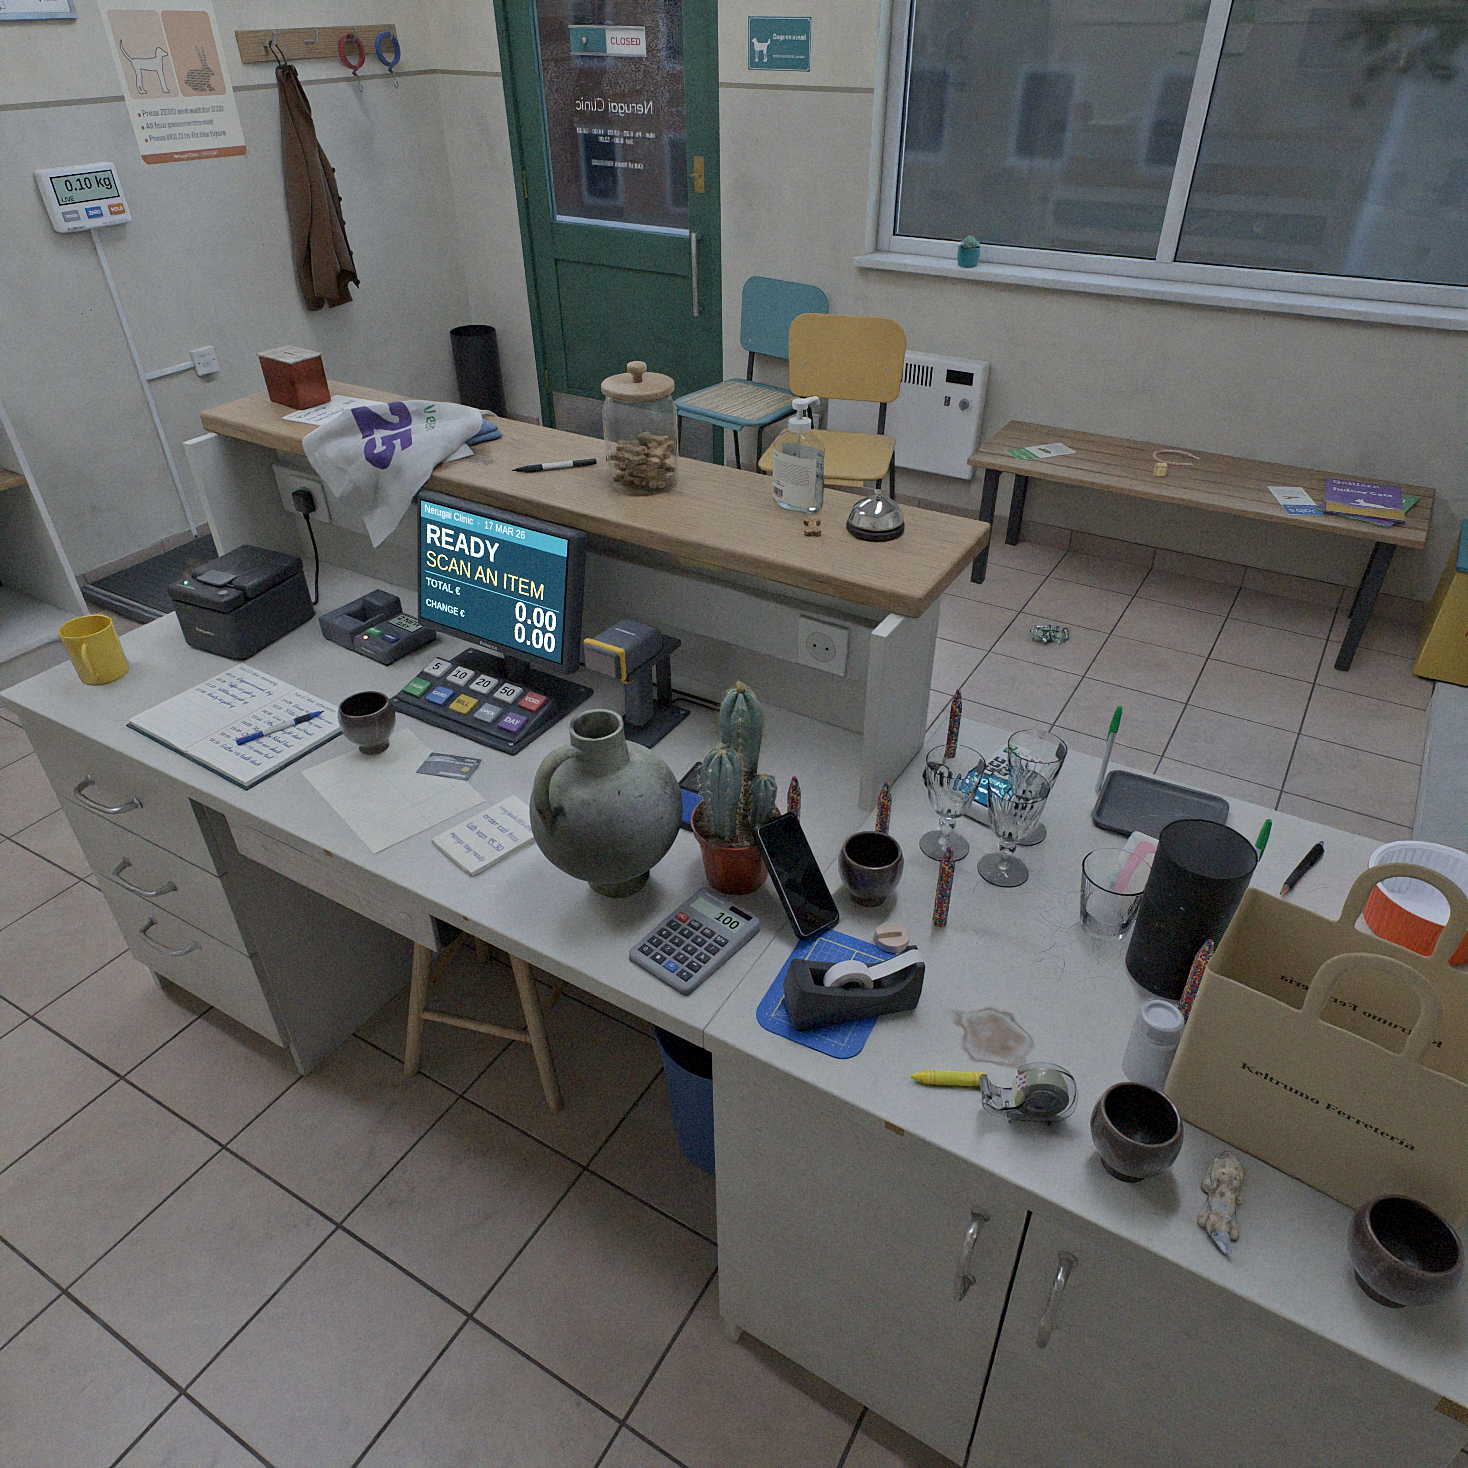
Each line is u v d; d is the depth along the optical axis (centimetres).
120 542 382.1
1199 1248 102.6
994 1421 135.8
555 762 125.5
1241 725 305.3
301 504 209.3
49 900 252.2
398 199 440.8
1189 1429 115.5
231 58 367.8
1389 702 314.1
